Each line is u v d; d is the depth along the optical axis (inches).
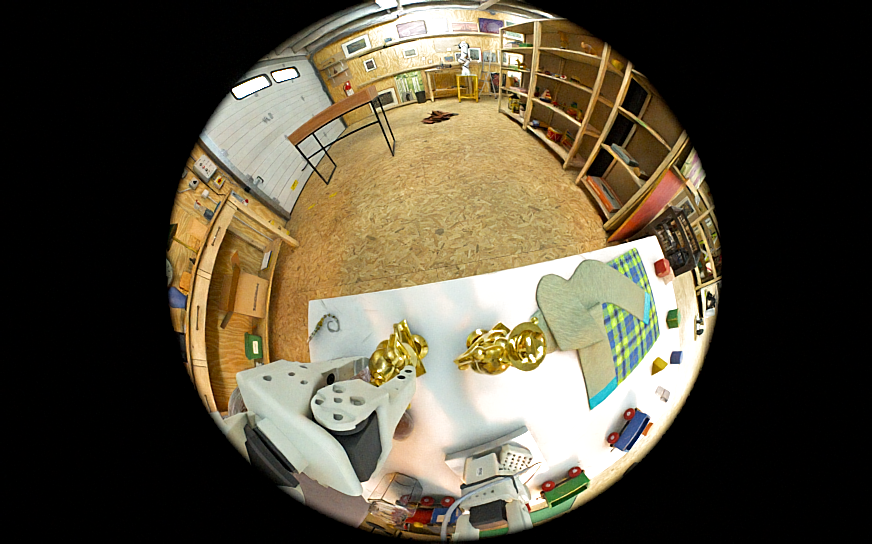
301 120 42.90
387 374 3.80
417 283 32.30
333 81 47.79
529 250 31.66
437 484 3.63
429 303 8.62
